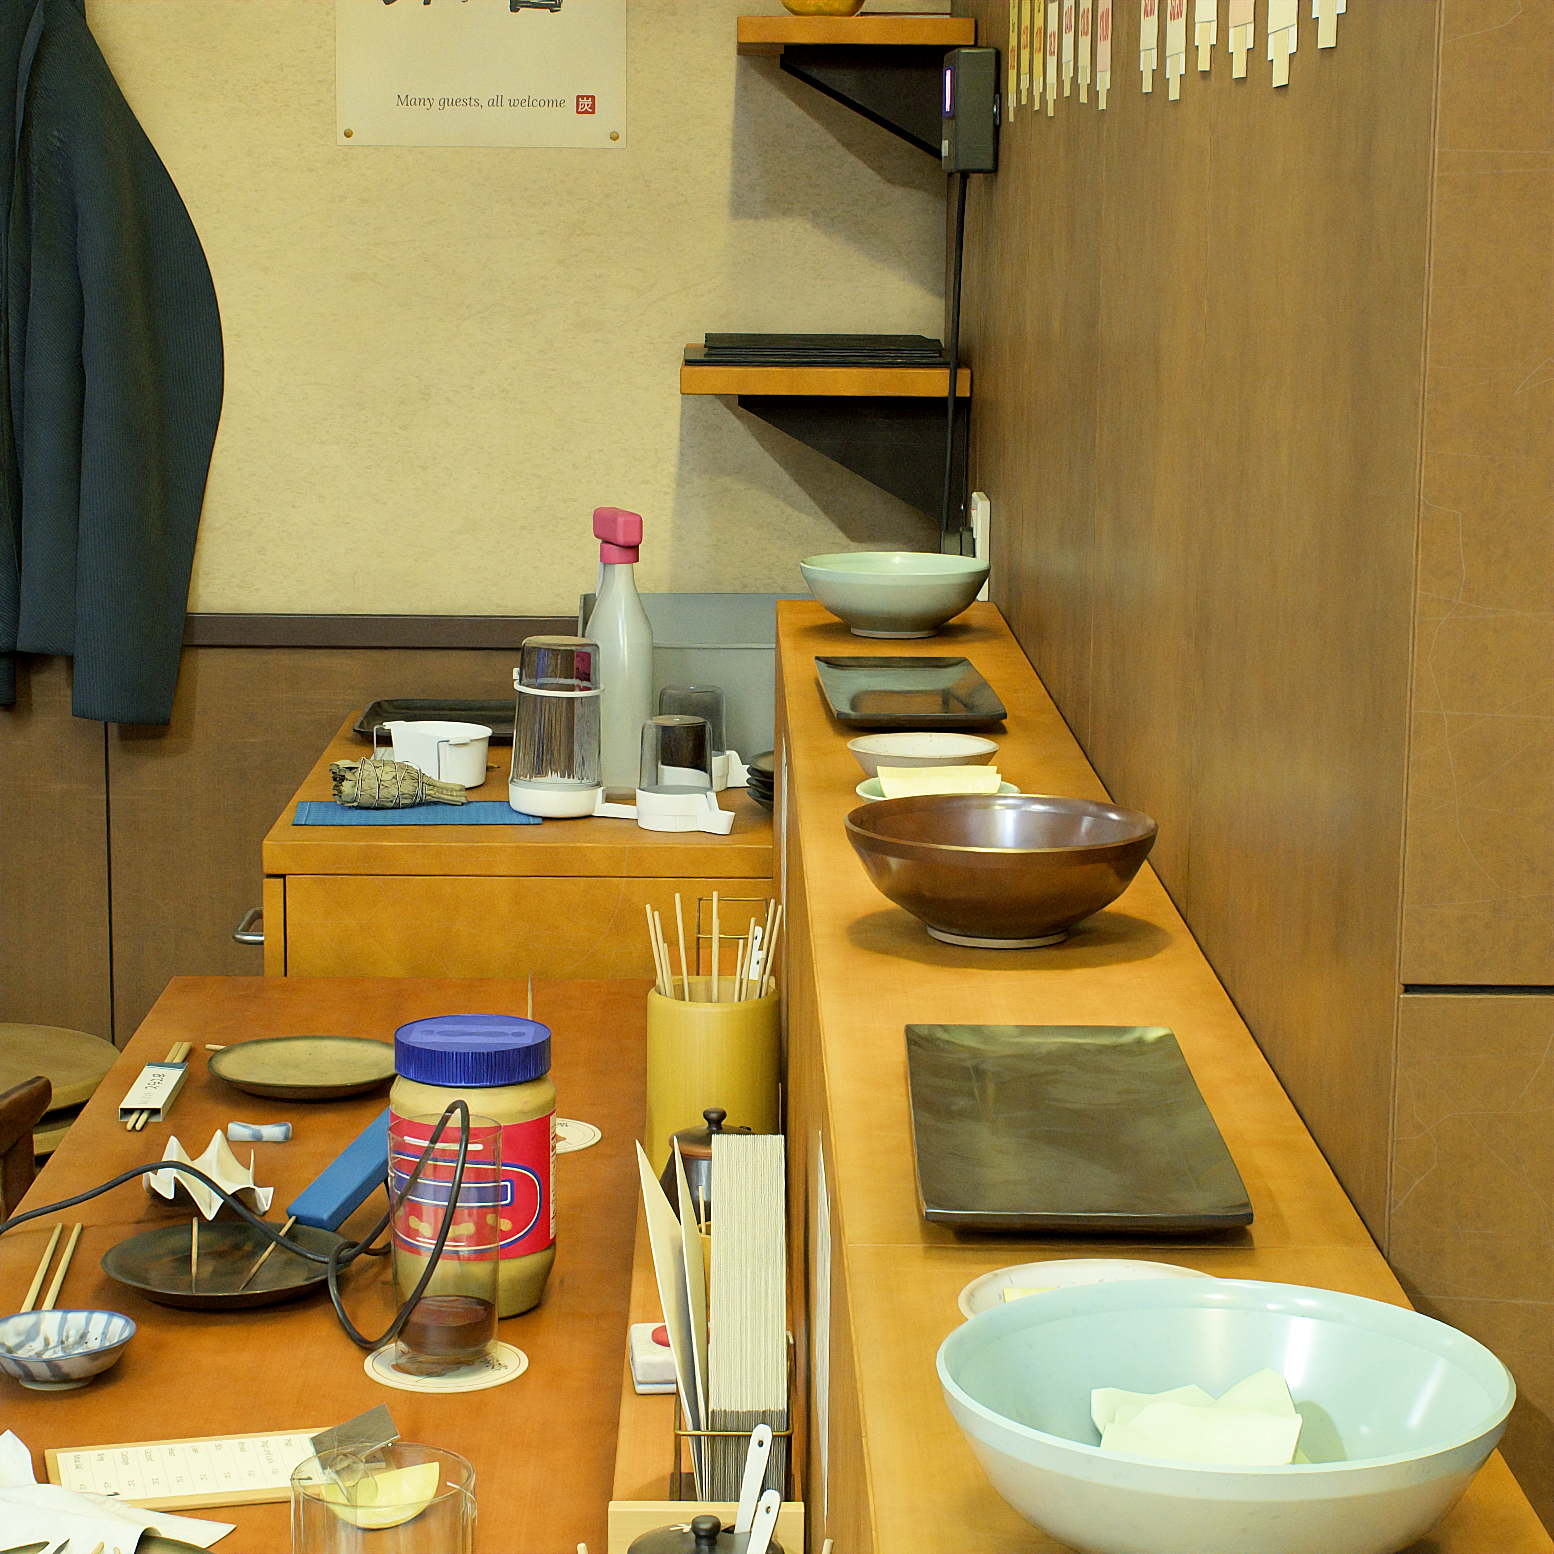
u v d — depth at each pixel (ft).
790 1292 6.943
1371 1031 4.087
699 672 11.057
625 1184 7.985
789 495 12.382
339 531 12.382
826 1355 4.466
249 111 12.132
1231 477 5.260
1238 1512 2.834
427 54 12.103
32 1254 7.431
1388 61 4.032
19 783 12.520
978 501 10.088
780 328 12.282
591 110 12.142
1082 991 5.233
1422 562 3.863
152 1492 6.077
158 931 12.618
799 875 6.446
